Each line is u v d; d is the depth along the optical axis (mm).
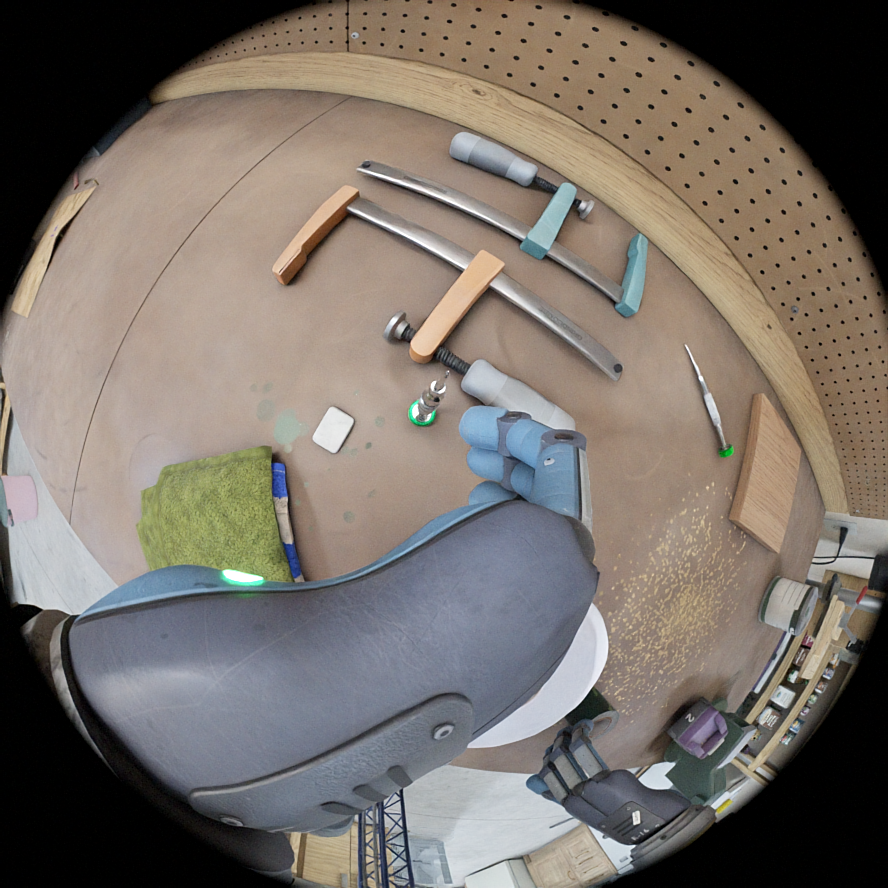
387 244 246
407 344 248
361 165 226
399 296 247
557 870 833
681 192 195
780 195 105
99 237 184
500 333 259
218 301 224
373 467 244
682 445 288
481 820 1179
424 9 83
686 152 148
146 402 212
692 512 290
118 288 200
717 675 314
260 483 208
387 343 246
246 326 228
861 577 352
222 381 226
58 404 184
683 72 64
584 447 82
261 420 231
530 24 84
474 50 136
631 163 204
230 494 199
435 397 150
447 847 1141
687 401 290
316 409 238
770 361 290
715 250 230
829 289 128
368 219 232
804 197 80
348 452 241
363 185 242
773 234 148
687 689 302
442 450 251
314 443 238
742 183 131
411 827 1109
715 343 301
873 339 97
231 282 225
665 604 286
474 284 232
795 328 211
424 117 251
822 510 377
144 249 204
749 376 313
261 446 220
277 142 226
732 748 201
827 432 266
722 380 301
